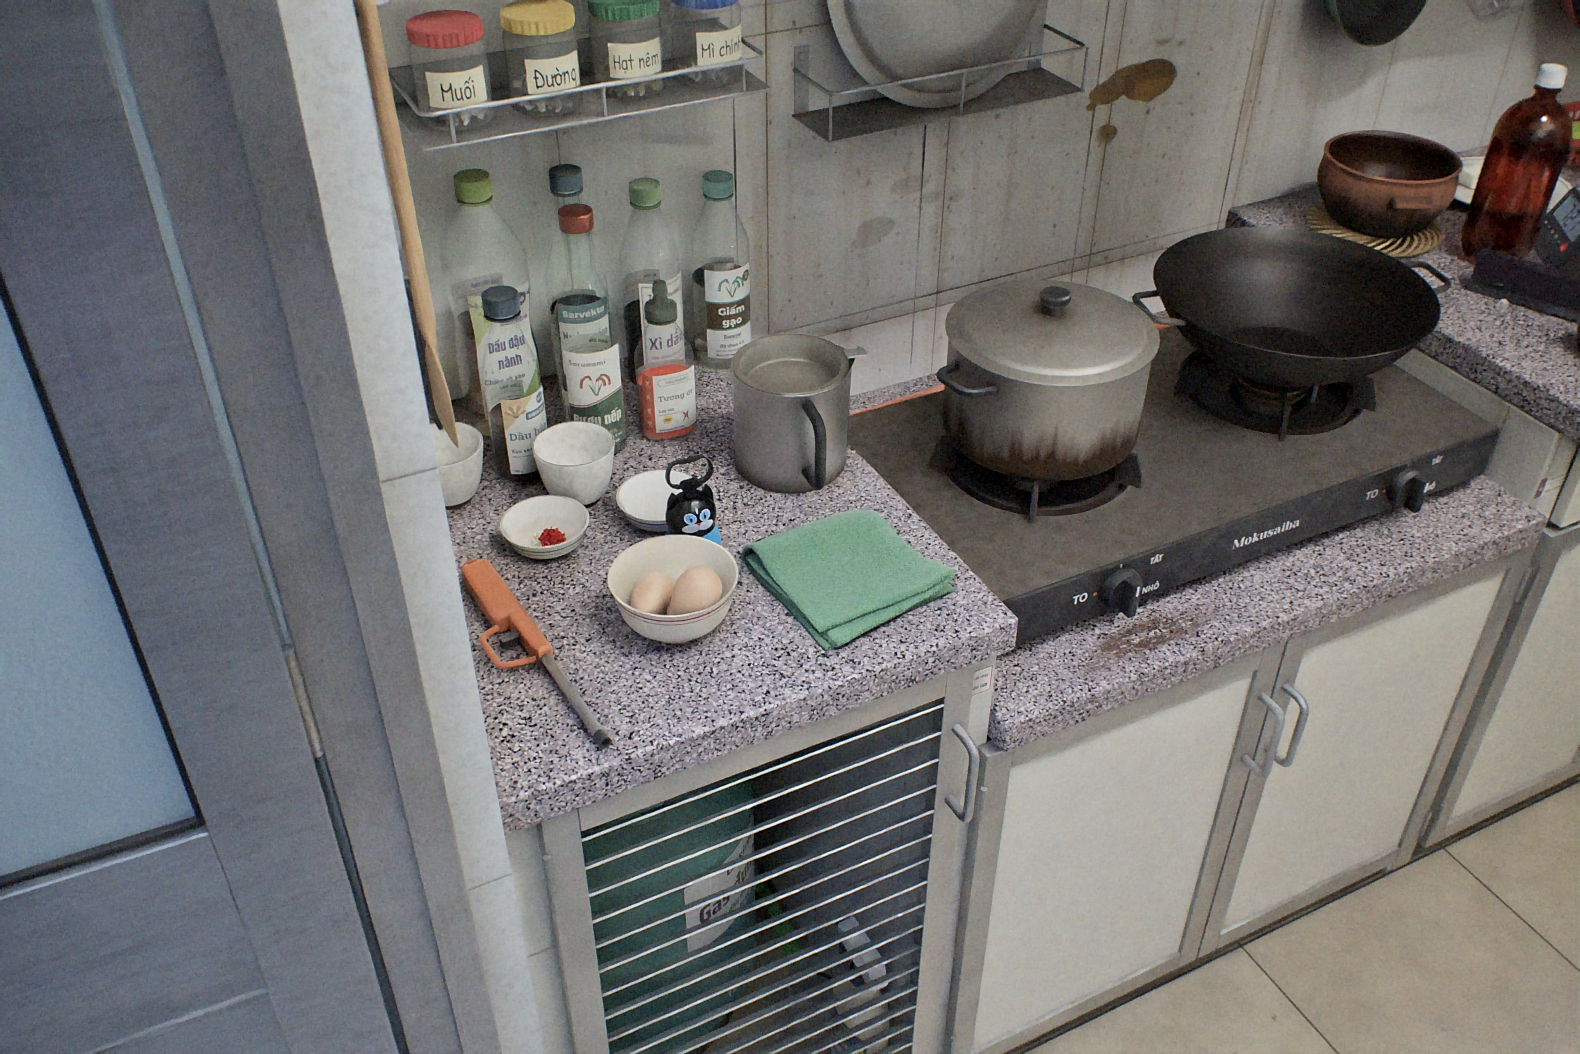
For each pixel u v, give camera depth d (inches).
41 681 31.16
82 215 25.63
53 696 31.50
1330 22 76.93
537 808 46.31
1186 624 61.02
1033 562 58.67
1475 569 67.51
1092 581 58.48
